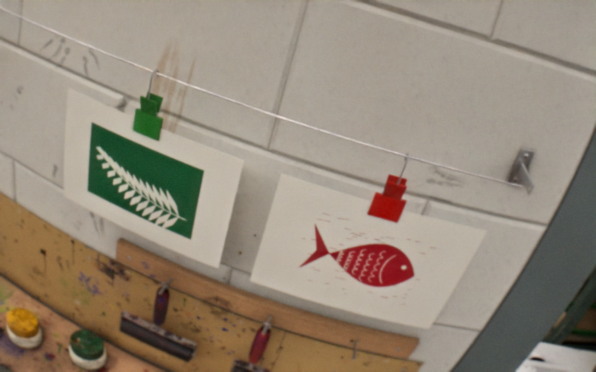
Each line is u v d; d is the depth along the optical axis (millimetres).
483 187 651
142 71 725
